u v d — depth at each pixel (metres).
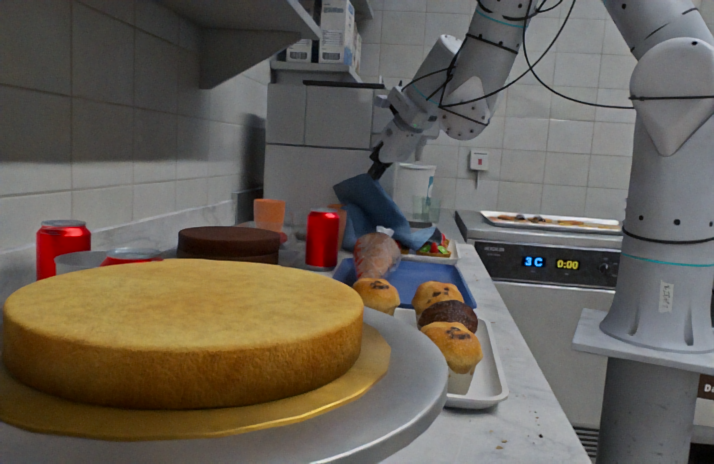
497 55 1.077
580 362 2.064
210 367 0.260
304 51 2.080
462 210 2.759
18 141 0.812
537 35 2.642
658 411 0.826
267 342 0.270
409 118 1.278
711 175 0.784
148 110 1.183
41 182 0.868
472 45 1.089
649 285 0.818
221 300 0.328
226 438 0.243
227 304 0.321
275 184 1.776
